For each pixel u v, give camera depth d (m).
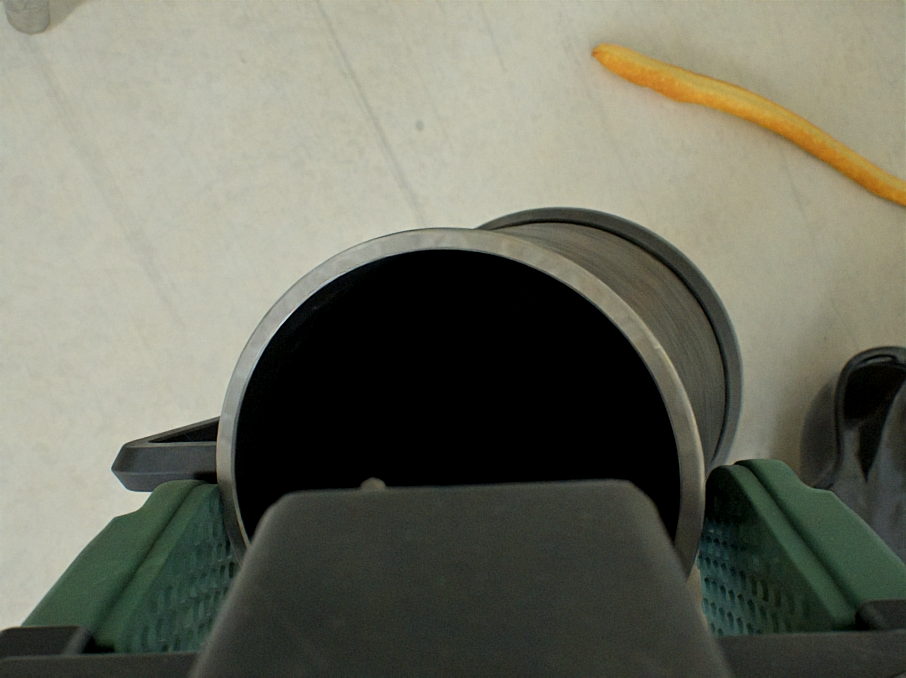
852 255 0.435
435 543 0.058
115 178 0.289
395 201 0.332
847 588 0.096
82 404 0.277
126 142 0.292
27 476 0.268
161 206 0.295
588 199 0.370
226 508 0.134
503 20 0.363
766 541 0.112
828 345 0.421
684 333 0.161
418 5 0.346
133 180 0.292
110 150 0.290
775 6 0.433
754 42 0.424
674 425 0.115
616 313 0.116
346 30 0.332
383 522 0.062
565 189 0.366
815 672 0.074
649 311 0.141
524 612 0.050
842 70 0.448
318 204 0.318
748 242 0.406
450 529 0.060
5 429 0.267
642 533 0.059
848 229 0.436
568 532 0.059
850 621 0.092
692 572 0.370
